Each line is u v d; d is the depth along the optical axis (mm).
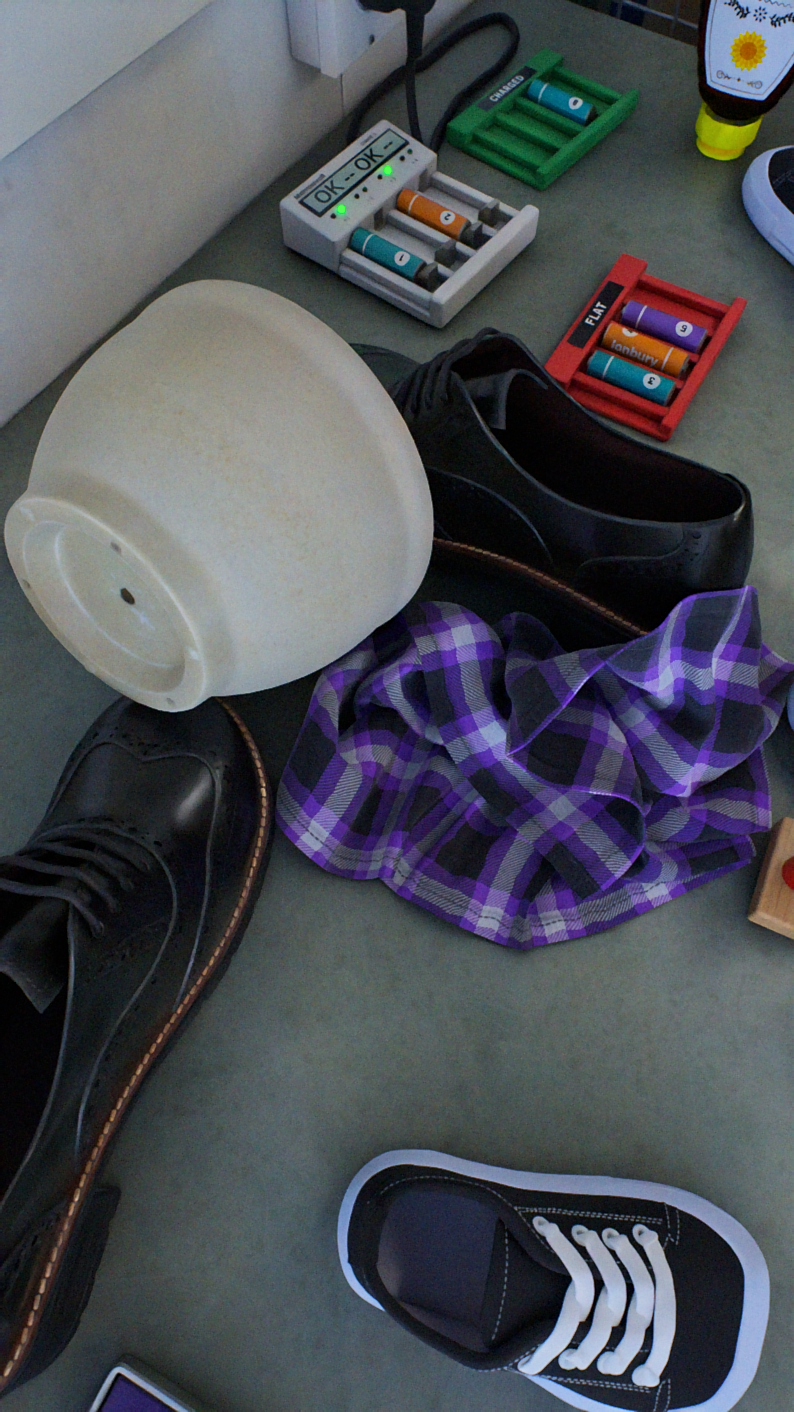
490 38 652
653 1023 360
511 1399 307
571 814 377
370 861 377
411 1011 361
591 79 631
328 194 528
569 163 585
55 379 513
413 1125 343
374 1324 316
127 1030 293
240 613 304
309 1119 344
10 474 477
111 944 276
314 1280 322
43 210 448
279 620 313
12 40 377
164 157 498
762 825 384
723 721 384
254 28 506
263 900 380
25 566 328
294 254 552
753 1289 296
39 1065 314
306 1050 355
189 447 287
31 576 332
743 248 557
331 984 366
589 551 363
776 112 617
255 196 580
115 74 429
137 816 326
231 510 290
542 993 365
